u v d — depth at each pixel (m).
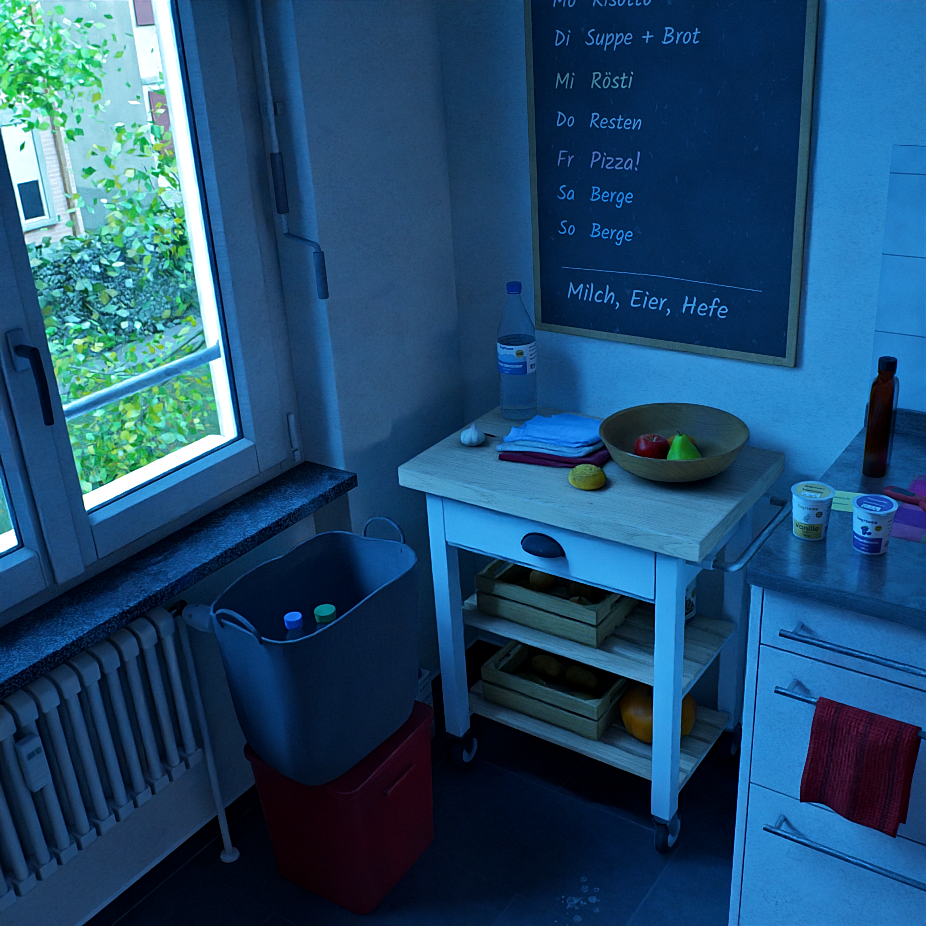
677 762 2.203
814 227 2.043
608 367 2.433
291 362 2.352
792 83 1.953
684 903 2.186
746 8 1.949
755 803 1.858
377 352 2.401
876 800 1.649
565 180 2.303
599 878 2.263
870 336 2.059
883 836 1.727
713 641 2.292
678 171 2.146
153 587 1.964
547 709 2.440
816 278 2.078
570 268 2.379
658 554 1.993
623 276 2.309
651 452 2.138
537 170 2.333
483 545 2.246
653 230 2.227
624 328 2.356
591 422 2.356
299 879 2.274
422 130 2.378
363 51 2.172
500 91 2.326
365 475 2.453
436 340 2.579
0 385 1.760
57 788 1.965
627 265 2.294
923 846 1.690
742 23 1.964
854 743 1.624
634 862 2.298
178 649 2.237
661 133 2.137
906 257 1.954
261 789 2.200
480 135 2.398
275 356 2.307
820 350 2.128
